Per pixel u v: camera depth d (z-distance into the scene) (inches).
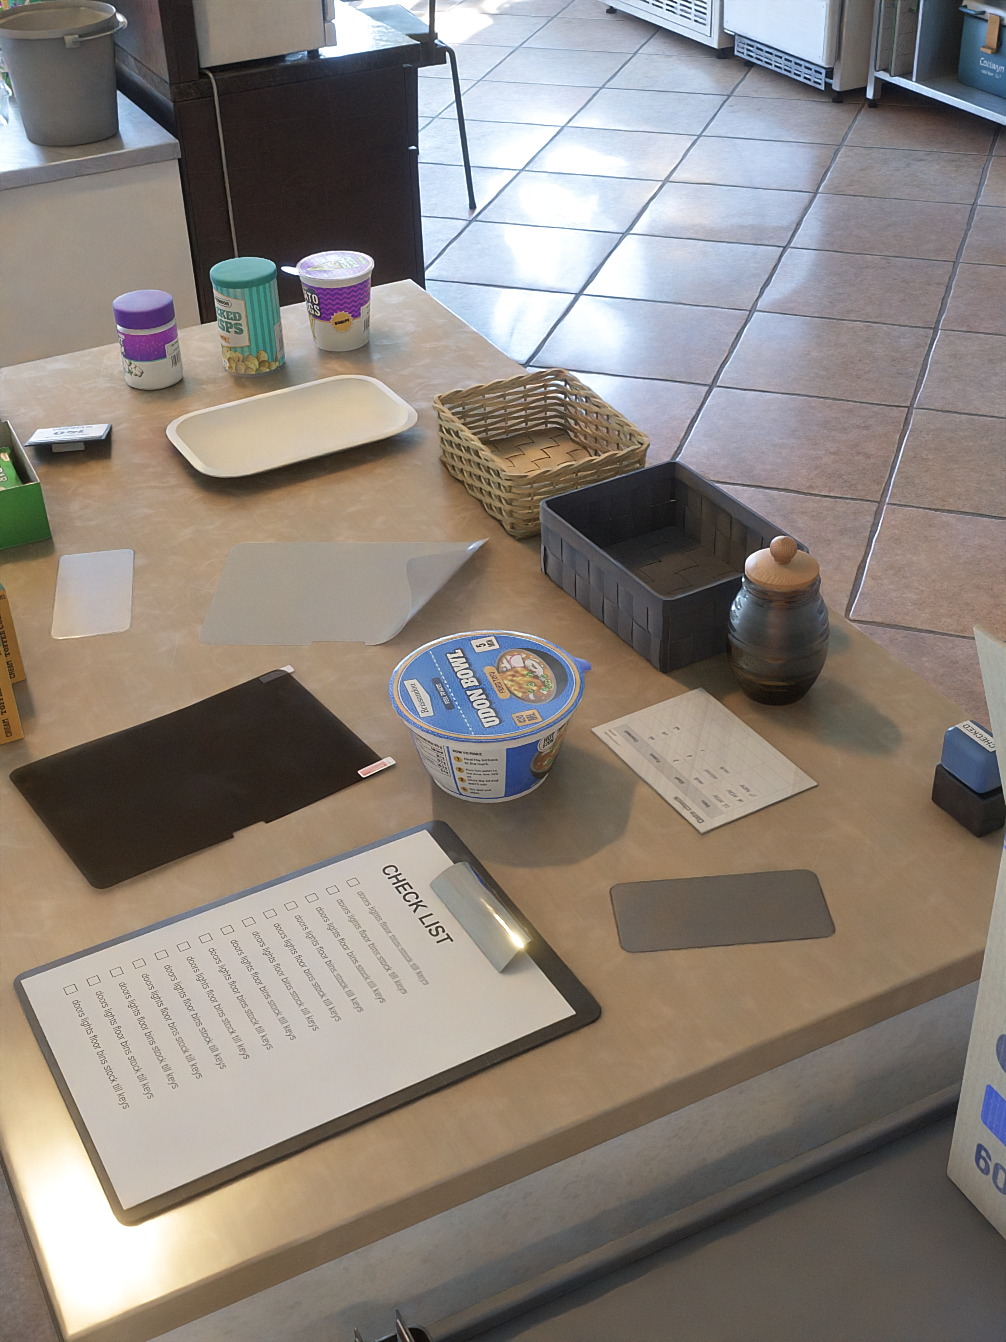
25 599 59.82
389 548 61.85
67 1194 38.55
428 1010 42.63
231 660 56.21
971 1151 39.23
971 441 143.57
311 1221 37.72
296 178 127.94
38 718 53.87
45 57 114.16
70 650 57.03
